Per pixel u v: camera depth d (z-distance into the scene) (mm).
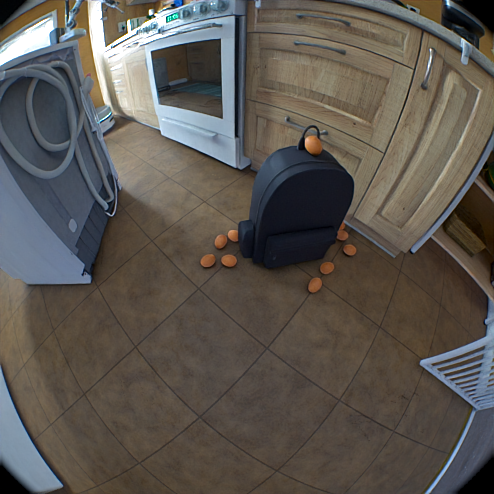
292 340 595
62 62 287
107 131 1592
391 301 658
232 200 945
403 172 502
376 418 407
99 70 1327
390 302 656
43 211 415
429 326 577
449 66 162
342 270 741
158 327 606
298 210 548
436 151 367
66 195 533
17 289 604
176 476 306
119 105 1545
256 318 638
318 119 596
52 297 619
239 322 629
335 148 636
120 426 388
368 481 242
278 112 681
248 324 626
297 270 741
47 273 574
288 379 523
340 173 463
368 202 668
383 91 381
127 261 745
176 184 1015
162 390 487
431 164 403
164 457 347
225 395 493
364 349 562
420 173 451
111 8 622
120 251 770
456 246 619
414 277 715
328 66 433
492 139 222
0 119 154
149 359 541
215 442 399
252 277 723
